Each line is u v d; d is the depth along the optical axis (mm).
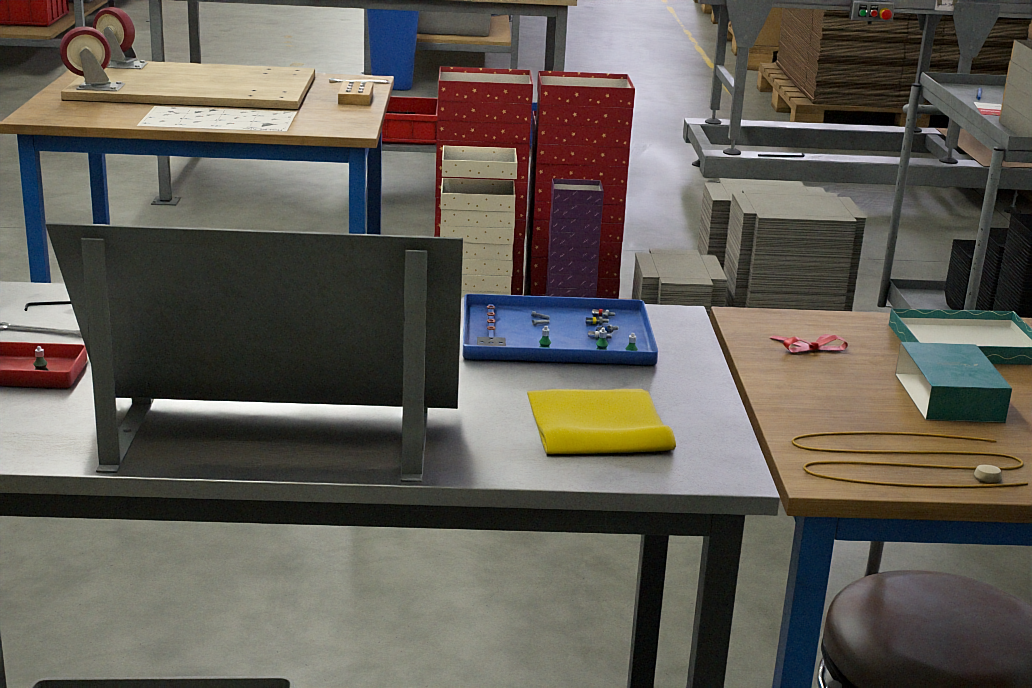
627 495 1594
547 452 1665
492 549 3177
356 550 3146
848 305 3639
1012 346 1984
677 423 1765
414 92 7351
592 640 2868
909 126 4000
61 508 1619
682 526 1646
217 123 3423
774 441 1731
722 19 6007
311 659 2764
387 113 5375
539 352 1915
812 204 3630
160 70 3829
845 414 1813
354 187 3442
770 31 8204
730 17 5488
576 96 3621
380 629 2869
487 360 1920
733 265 3650
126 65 3844
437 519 1635
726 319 2103
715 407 1814
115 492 1578
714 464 1667
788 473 1654
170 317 1609
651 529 1647
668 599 3021
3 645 2760
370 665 2755
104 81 3591
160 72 3806
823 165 5689
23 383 1769
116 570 3026
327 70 7747
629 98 3628
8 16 7354
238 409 1744
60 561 3048
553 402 1788
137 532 3174
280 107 3583
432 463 1636
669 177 6078
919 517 1614
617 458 1669
